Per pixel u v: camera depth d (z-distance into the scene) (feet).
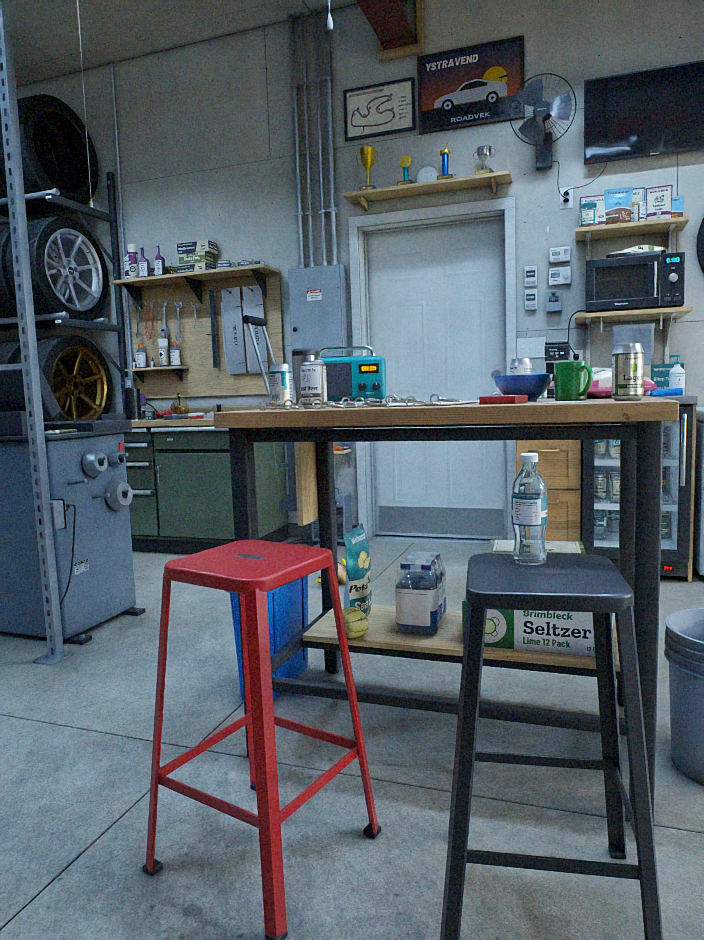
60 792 5.457
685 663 5.261
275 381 5.906
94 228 15.798
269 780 3.880
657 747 5.828
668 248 11.809
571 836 4.713
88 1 12.709
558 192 12.331
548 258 12.529
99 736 6.360
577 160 12.157
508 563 4.031
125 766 5.822
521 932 3.889
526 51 12.215
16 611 9.011
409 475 14.387
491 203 12.691
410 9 12.805
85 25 13.528
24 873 4.515
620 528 6.392
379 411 4.983
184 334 15.248
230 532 13.099
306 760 5.829
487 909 4.074
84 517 9.086
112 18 13.319
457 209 12.913
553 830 4.785
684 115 11.260
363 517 14.338
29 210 14.695
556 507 11.138
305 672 7.687
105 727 6.534
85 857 4.661
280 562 4.245
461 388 13.793
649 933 3.377
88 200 15.068
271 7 13.155
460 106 12.692
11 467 8.731
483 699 6.863
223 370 15.025
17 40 13.977
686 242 11.732
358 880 4.360
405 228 13.681
